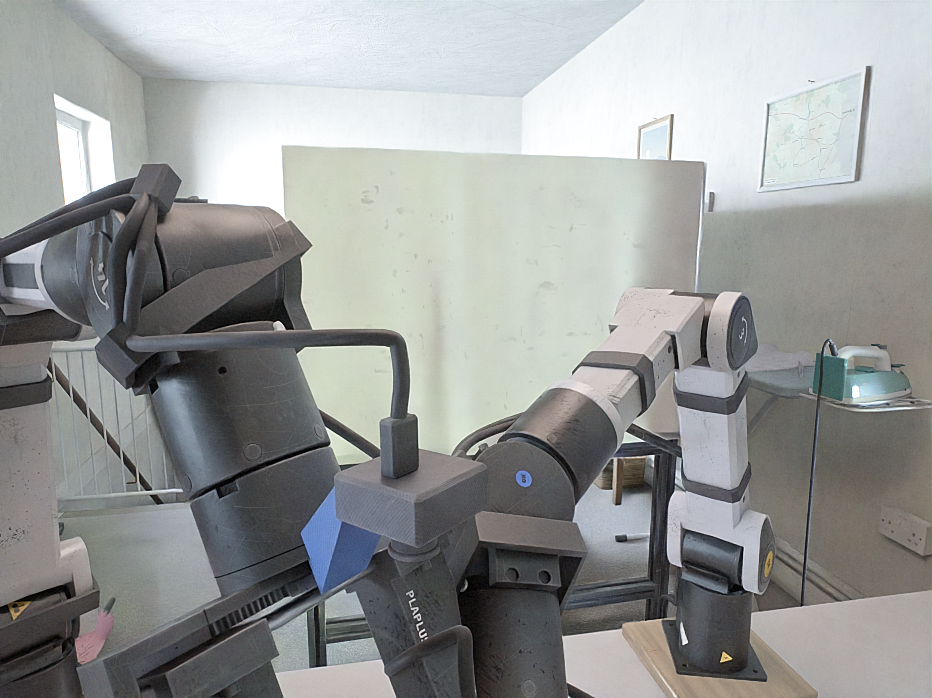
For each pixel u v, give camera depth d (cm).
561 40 378.1
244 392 22.6
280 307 26.9
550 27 355.4
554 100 450.4
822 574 206.8
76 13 336.8
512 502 30.2
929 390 168.6
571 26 353.6
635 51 327.1
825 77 201.0
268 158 494.5
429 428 160.3
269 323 24.5
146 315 21.7
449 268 153.7
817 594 208.3
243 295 25.0
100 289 23.8
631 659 68.2
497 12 332.6
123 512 287.1
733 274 251.2
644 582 188.4
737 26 244.0
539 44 385.9
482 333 159.4
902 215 175.0
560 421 35.1
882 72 180.0
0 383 45.1
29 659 50.1
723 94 254.1
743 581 60.5
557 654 28.1
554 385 38.4
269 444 22.3
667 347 42.7
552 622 28.8
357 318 150.8
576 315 164.3
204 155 484.8
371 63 428.5
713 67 260.2
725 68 252.2
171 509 290.6
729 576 61.6
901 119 174.4
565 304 163.2
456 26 354.4
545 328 163.0
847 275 194.7
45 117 310.4
